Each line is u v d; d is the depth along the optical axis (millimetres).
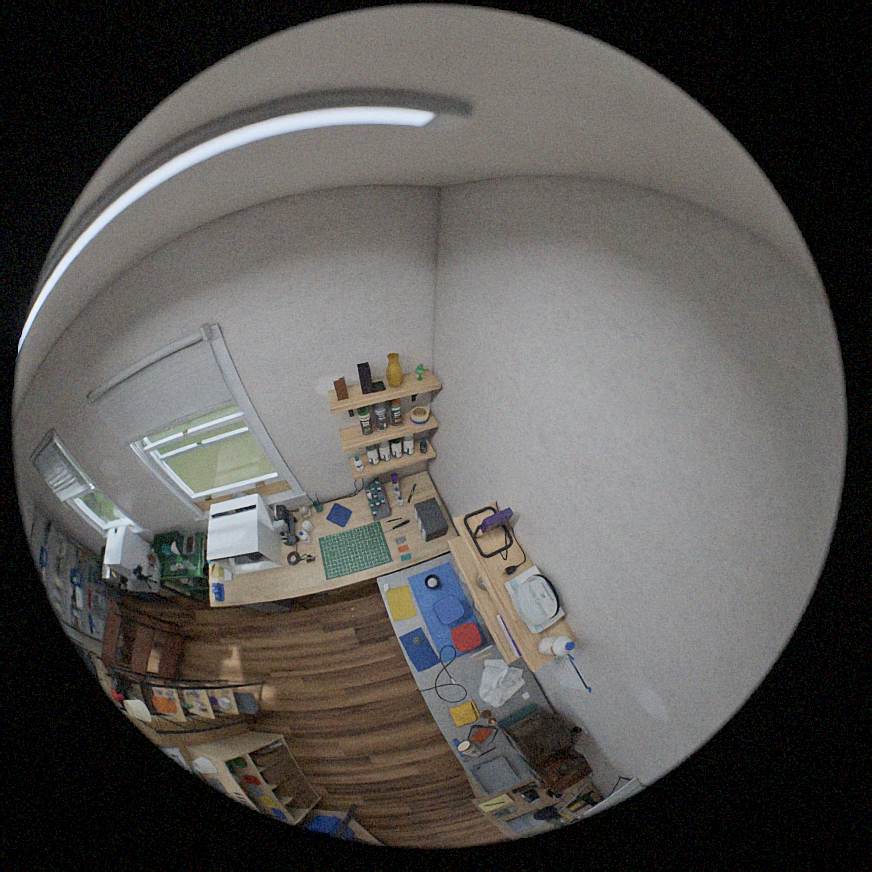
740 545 151
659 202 167
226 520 1198
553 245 416
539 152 216
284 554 1403
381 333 1076
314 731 873
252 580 1228
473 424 1036
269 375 976
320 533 1546
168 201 138
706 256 146
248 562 1306
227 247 555
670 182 110
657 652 268
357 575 1369
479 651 1024
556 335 507
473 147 252
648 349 309
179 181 105
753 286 90
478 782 339
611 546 458
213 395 863
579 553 569
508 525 924
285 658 1359
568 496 589
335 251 756
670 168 80
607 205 257
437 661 984
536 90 62
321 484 1615
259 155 165
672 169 79
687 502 272
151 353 570
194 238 456
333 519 1619
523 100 84
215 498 1330
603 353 404
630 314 321
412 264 905
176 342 613
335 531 1568
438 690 859
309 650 1467
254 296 731
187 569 1156
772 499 102
